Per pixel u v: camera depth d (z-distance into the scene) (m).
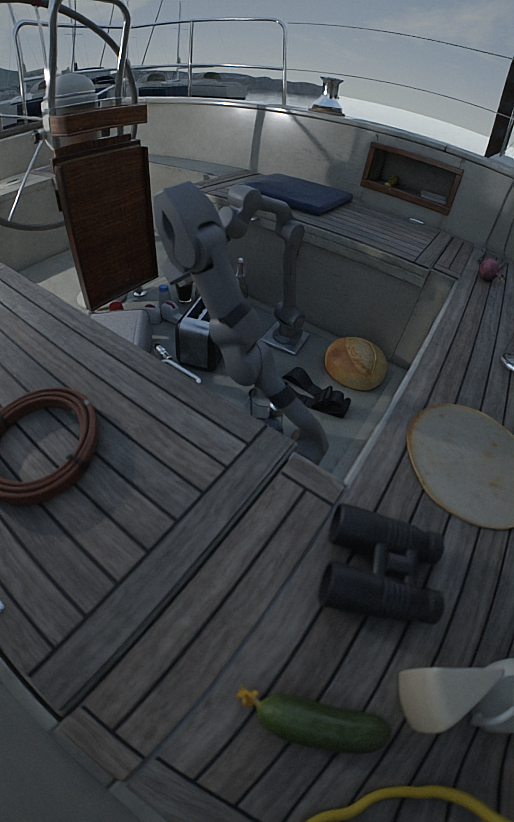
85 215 1.060
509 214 1.172
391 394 1.244
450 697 0.247
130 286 1.392
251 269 1.507
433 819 0.215
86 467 0.470
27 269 1.667
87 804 0.192
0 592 0.349
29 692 0.284
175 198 0.465
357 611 0.354
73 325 0.698
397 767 0.253
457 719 0.230
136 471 0.486
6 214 1.434
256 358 0.609
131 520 0.437
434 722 0.239
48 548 0.398
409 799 0.227
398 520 0.424
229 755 0.267
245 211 0.836
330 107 1.368
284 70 1.560
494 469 0.534
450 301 0.913
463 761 0.250
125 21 0.725
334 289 1.329
